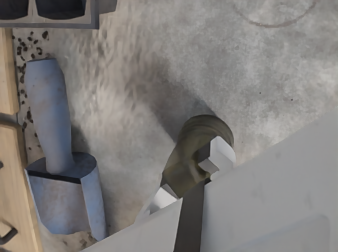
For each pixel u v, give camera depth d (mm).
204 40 190
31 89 194
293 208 78
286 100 187
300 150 91
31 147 278
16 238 327
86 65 225
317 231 70
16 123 273
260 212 87
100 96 231
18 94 256
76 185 272
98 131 244
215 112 206
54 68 198
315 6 161
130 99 224
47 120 202
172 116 218
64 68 232
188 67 200
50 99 199
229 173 115
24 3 203
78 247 312
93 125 244
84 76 229
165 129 223
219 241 92
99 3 170
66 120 213
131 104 225
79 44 220
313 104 182
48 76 194
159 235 122
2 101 251
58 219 273
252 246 84
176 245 99
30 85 193
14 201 300
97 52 218
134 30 203
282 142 102
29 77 192
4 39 228
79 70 229
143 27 200
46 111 200
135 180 251
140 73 213
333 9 158
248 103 196
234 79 193
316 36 167
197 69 199
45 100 197
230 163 132
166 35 197
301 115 187
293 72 179
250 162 109
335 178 73
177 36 195
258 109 195
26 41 235
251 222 87
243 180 104
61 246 322
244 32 180
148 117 224
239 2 175
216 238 94
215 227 99
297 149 93
